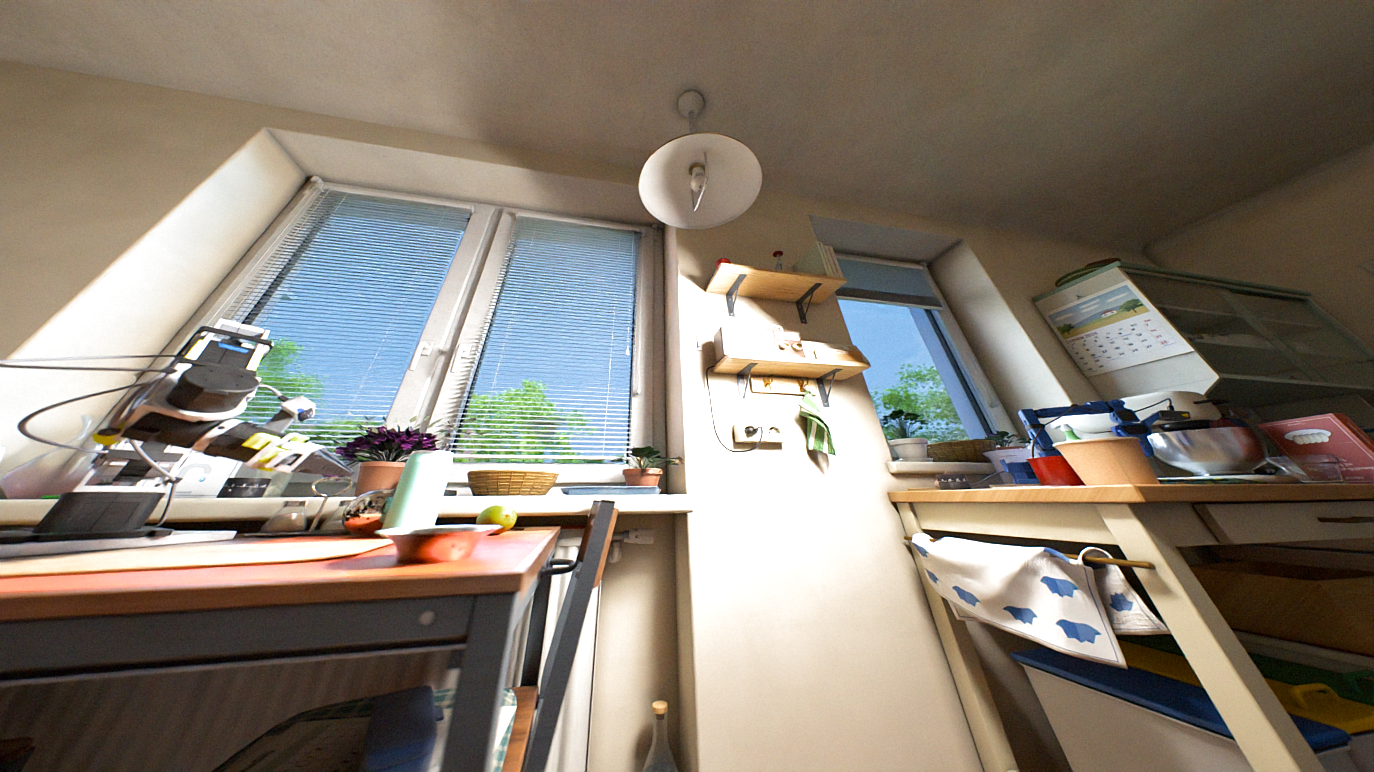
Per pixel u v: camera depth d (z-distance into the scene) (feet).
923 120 4.939
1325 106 4.815
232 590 0.842
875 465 3.567
